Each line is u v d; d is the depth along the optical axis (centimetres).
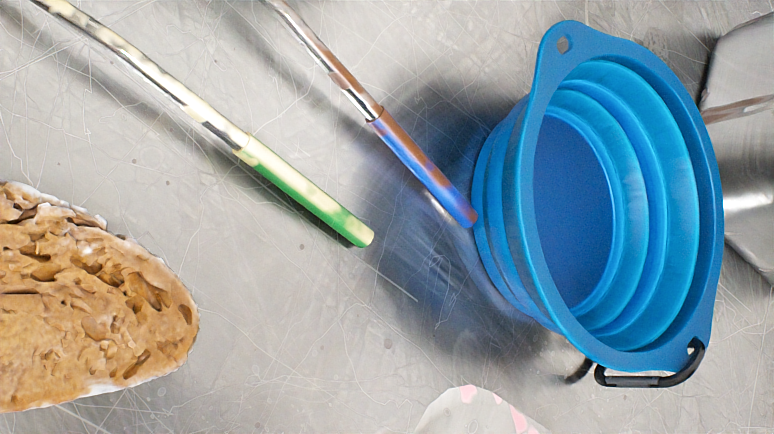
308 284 36.5
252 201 35.3
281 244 35.9
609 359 39.5
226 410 33.9
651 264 46.0
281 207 36.0
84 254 29.9
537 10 45.7
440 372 40.0
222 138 33.5
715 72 52.4
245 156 34.0
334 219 36.4
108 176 32.0
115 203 32.1
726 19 55.9
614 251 46.8
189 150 33.9
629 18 50.1
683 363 42.6
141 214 32.6
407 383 38.9
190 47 34.3
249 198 35.2
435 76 41.4
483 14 43.5
